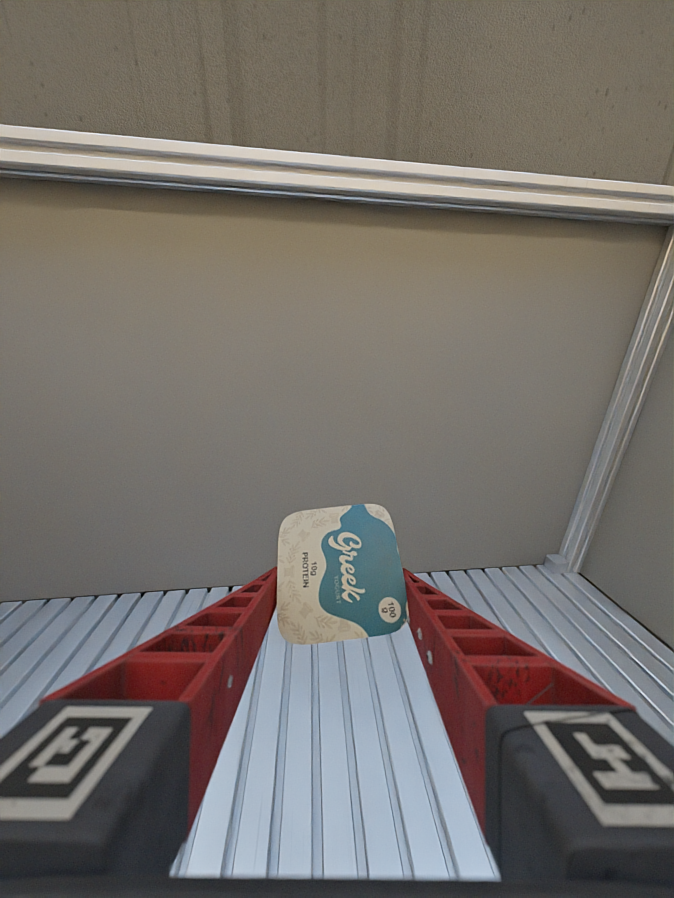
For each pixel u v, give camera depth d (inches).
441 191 12.77
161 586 19.76
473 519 20.72
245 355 15.29
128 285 13.67
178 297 14.05
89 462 16.32
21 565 18.06
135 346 14.58
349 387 16.48
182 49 12.83
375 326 15.50
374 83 13.88
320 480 18.31
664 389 16.62
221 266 13.81
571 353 17.24
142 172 11.47
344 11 12.95
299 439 17.22
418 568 21.75
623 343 17.38
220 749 2.99
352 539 5.83
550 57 14.23
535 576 21.72
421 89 14.14
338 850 9.65
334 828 10.10
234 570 19.97
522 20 13.67
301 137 14.28
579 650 16.33
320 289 14.61
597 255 15.50
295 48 13.19
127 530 18.03
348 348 15.74
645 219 14.74
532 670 2.93
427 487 19.37
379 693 14.11
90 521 17.56
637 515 18.14
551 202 13.38
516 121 14.96
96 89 12.97
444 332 16.01
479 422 18.13
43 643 16.22
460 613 4.05
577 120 15.21
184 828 2.30
